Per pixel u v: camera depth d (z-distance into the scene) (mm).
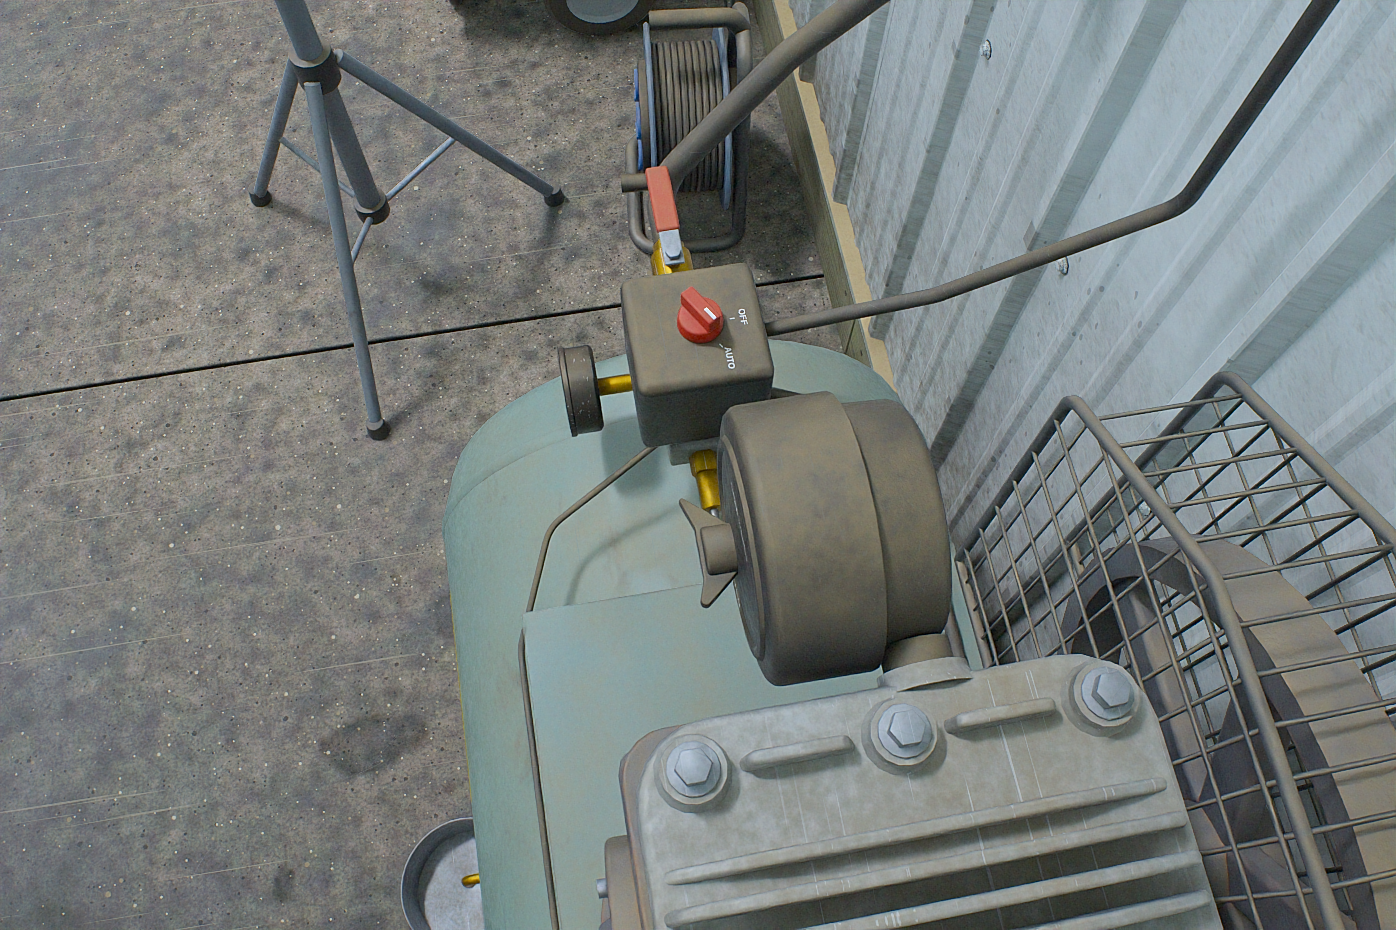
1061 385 1024
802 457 474
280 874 1465
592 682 863
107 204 1867
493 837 965
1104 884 419
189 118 1937
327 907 1451
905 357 1501
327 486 1676
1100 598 715
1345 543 651
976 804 460
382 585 1618
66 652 1575
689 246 1820
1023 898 417
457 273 1819
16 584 1612
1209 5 700
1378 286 591
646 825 457
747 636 540
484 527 1031
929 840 455
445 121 1586
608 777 836
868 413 503
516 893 923
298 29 1317
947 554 477
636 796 466
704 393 795
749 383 793
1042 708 462
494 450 1043
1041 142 983
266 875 1465
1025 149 1010
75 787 1504
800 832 456
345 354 1761
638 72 1641
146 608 1601
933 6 1192
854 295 1635
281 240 1841
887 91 1403
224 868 1467
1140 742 470
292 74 1425
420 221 1857
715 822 457
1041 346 1056
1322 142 617
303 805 1500
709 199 1879
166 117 1937
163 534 1644
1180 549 525
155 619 1595
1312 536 684
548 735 847
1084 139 864
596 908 800
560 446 993
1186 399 771
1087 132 857
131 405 1724
